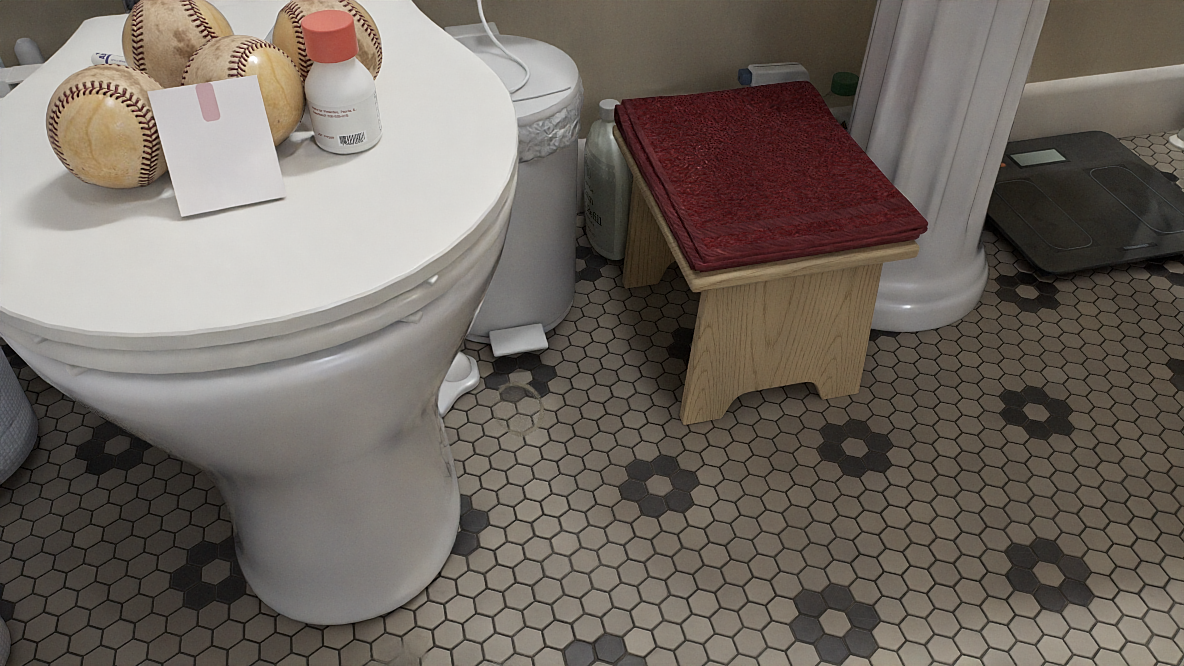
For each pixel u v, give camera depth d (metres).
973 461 1.018
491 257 0.623
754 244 0.893
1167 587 0.903
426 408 0.720
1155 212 1.315
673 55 1.246
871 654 0.852
